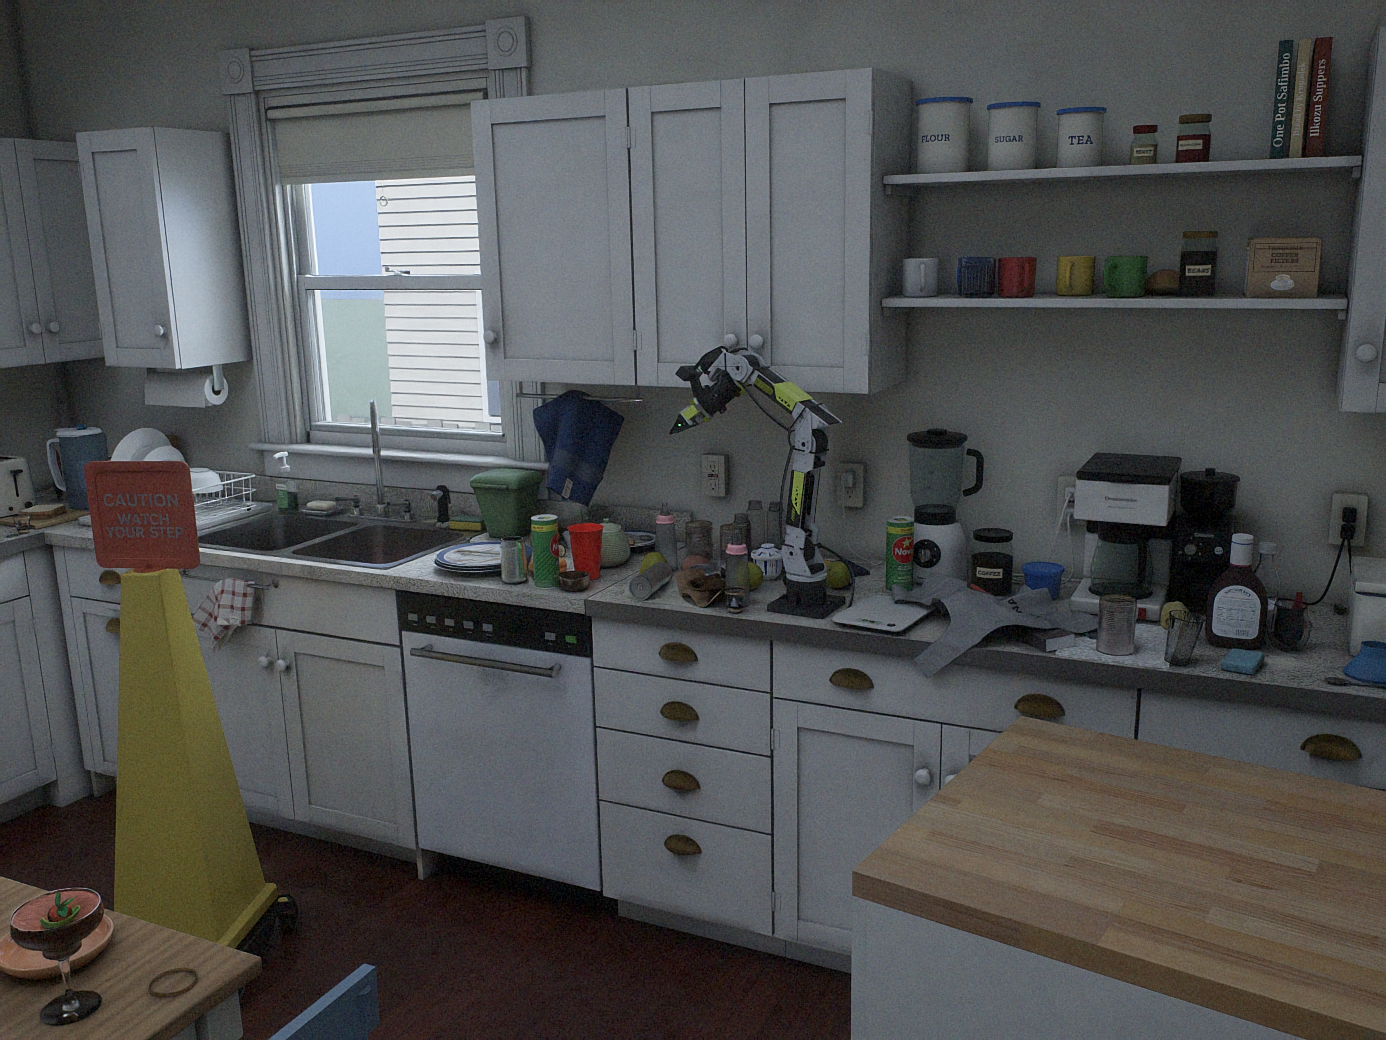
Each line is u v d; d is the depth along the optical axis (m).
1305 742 2.346
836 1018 2.828
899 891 1.620
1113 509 2.691
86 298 4.234
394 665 3.328
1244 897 1.570
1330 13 2.580
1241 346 2.791
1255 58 2.657
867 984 1.681
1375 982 1.388
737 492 3.428
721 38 3.167
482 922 3.259
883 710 2.721
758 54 3.134
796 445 2.766
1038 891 1.595
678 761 2.989
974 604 2.603
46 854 3.678
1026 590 2.892
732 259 2.941
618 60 3.305
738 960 3.063
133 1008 1.686
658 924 3.225
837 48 3.043
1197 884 1.603
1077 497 2.721
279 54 3.770
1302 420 2.769
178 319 3.820
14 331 4.003
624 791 3.080
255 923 3.061
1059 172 2.654
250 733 3.648
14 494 3.999
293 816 3.632
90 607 3.831
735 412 3.378
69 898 1.690
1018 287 2.782
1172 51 2.724
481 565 3.165
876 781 2.775
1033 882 1.617
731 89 2.852
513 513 3.544
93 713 3.937
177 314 3.816
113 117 4.152
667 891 3.089
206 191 3.879
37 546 3.803
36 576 3.835
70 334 4.189
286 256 3.985
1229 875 1.623
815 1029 2.791
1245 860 1.661
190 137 3.806
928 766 2.702
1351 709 2.279
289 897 3.232
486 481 3.536
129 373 4.384
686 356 3.059
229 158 3.951
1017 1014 1.555
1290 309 2.732
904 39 2.969
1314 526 2.805
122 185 3.774
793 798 2.870
